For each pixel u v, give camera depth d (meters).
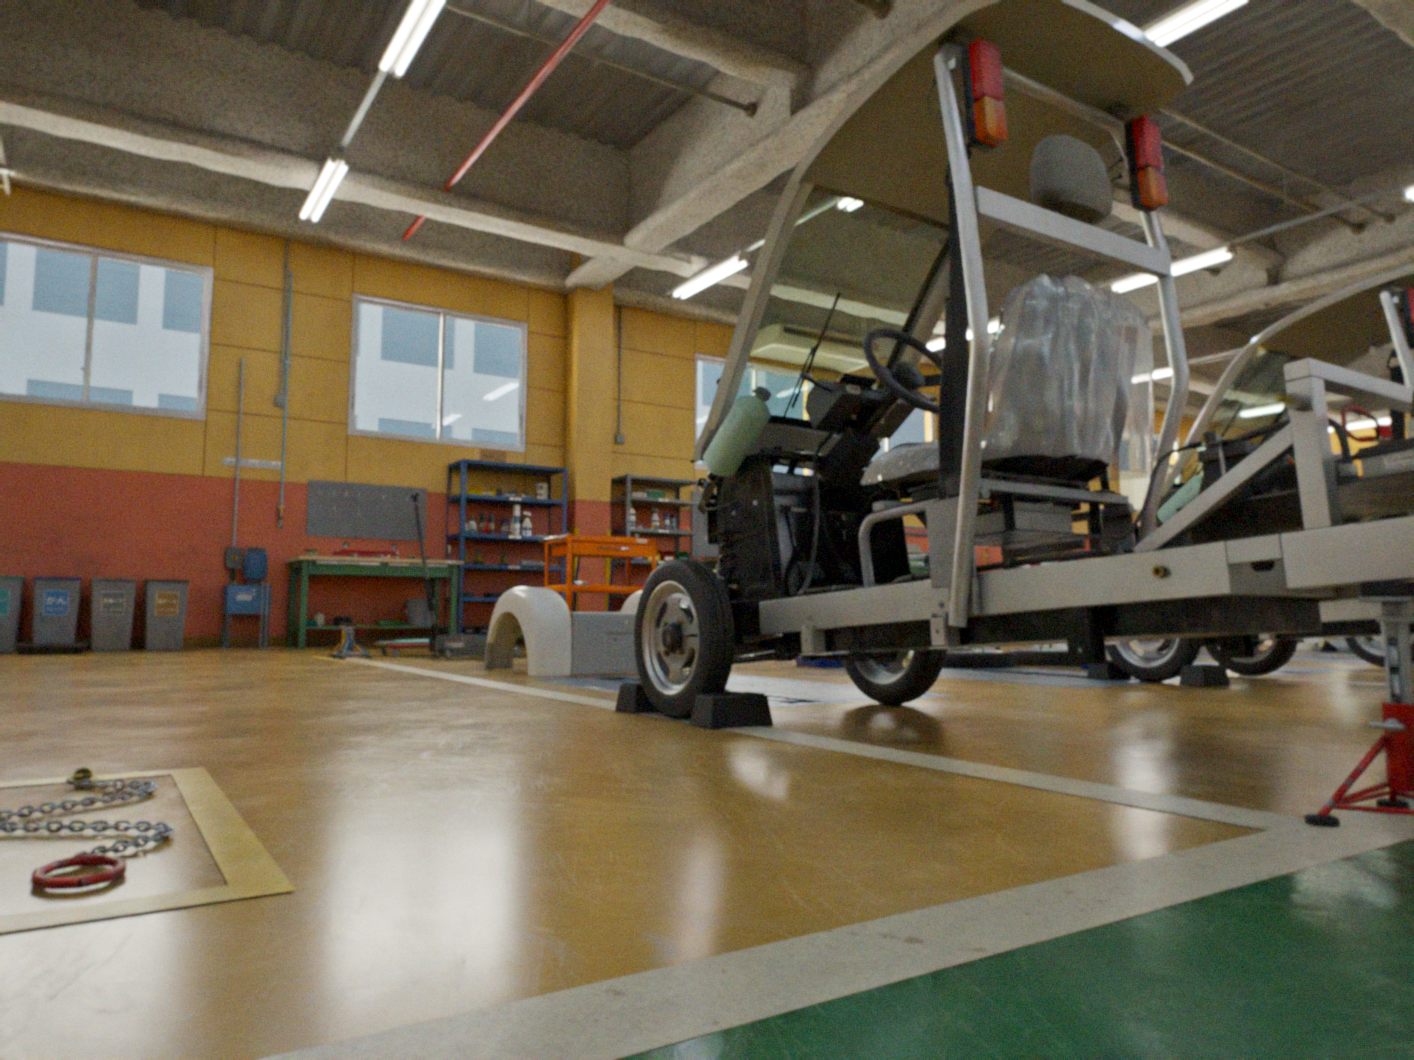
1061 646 6.446
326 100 7.851
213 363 8.563
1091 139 2.636
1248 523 1.818
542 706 3.172
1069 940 0.898
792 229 2.696
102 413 8.076
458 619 9.133
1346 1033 0.699
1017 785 1.723
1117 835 1.333
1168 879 1.104
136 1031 0.700
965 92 2.128
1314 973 0.817
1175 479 4.462
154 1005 0.747
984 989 0.780
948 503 2.151
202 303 8.572
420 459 9.502
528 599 4.840
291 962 0.839
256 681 4.301
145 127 7.007
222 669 5.212
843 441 2.846
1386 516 3.777
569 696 3.542
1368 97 8.351
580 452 10.125
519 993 0.772
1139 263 2.357
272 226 8.691
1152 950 0.872
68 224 8.047
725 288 11.538
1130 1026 0.710
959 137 2.089
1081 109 2.436
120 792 1.632
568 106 8.629
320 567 8.328
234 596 8.250
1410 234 9.542
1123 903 1.012
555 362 10.377
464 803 1.546
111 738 2.334
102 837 1.305
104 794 1.526
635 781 1.753
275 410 8.812
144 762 1.961
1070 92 2.466
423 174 8.251
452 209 8.289
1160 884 1.084
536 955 0.858
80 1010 0.737
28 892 1.047
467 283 9.905
